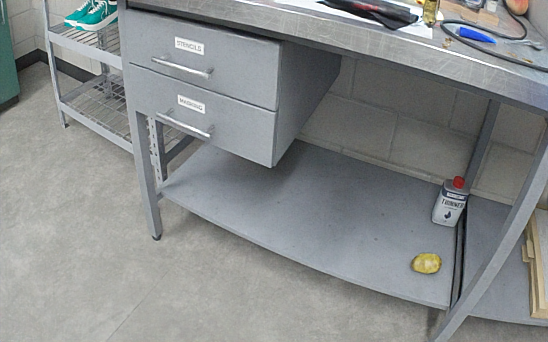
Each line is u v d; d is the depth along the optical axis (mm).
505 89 471
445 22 640
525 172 1070
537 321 640
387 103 1280
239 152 823
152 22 814
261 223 1075
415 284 862
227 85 771
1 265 930
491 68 474
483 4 838
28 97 1978
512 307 716
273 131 757
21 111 1831
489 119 1037
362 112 1342
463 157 1193
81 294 945
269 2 648
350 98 1346
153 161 1399
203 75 735
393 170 1359
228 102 786
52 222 1185
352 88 1329
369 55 620
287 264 1171
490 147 1124
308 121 1471
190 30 767
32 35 2346
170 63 771
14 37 2182
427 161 1274
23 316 792
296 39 678
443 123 1195
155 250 1172
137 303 968
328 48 653
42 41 2351
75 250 1098
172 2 726
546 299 659
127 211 1316
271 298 1045
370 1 623
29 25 2297
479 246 953
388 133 1318
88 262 1067
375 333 917
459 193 990
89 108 1940
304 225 1075
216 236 1264
